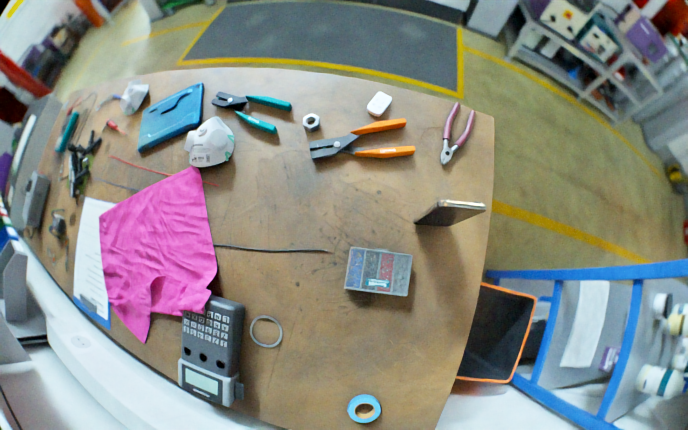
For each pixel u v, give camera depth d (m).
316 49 1.571
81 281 0.399
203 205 0.438
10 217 0.336
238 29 1.643
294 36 1.603
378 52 1.565
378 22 1.638
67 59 1.944
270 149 0.461
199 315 0.359
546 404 0.516
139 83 0.467
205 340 0.352
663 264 0.257
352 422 0.371
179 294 0.407
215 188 0.448
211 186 0.448
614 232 1.348
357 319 0.409
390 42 1.591
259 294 0.414
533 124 1.490
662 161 1.542
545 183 1.406
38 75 1.386
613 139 1.520
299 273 0.422
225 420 0.359
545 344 0.675
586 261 1.308
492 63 1.589
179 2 1.582
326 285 0.418
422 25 1.645
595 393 0.529
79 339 0.247
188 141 0.406
